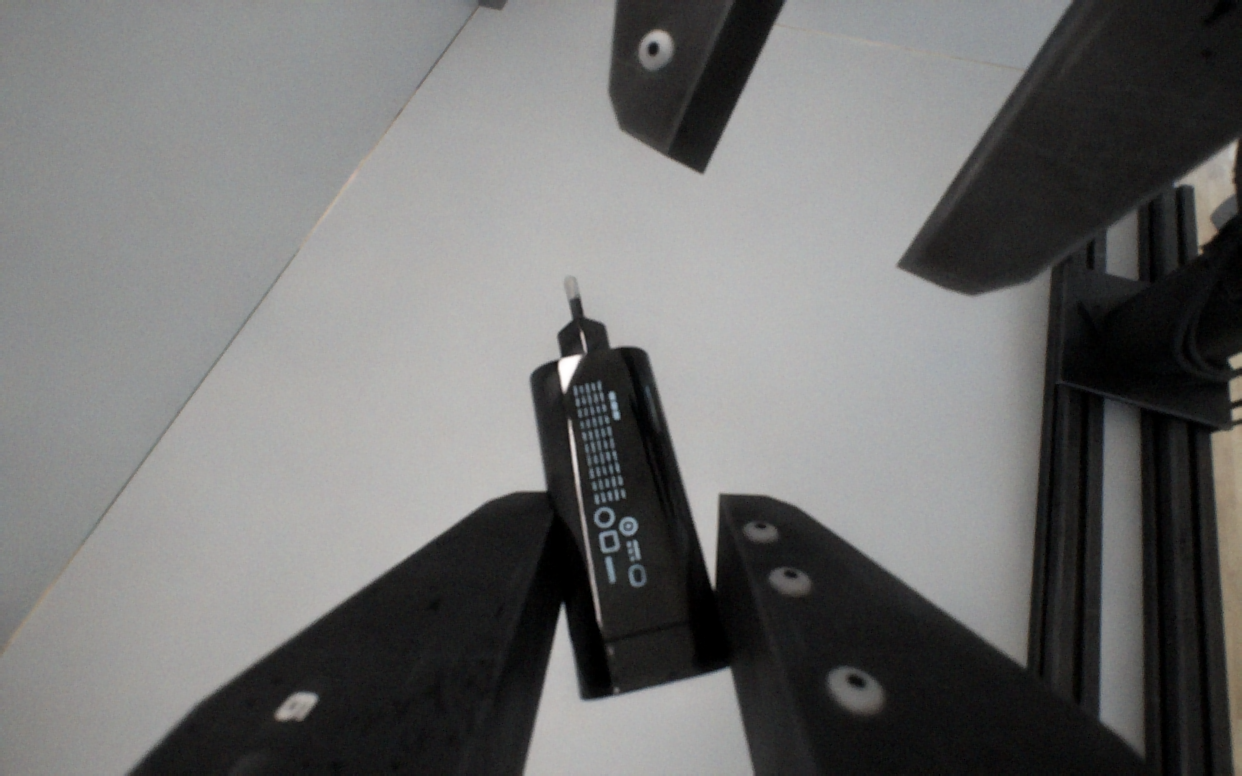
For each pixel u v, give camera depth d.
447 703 0.059
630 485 0.102
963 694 0.060
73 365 0.408
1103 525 0.426
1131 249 0.530
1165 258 0.489
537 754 0.380
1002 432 0.460
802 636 0.069
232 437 0.489
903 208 0.562
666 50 0.086
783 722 0.061
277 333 0.532
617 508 0.100
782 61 0.662
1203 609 0.374
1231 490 1.288
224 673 0.409
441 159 0.619
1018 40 0.615
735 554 0.092
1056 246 0.072
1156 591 0.394
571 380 0.112
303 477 0.470
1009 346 0.493
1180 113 0.064
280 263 0.558
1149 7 0.063
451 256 0.562
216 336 0.514
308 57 0.515
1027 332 0.498
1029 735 0.055
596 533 0.098
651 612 0.092
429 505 0.455
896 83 0.638
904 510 0.437
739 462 0.459
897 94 0.631
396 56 0.621
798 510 0.104
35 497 0.411
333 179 0.590
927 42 0.649
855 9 0.645
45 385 0.395
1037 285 0.518
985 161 0.073
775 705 0.065
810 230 0.556
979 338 0.497
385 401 0.497
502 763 0.065
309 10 0.501
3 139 0.333
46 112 0.348
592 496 0.101
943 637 0.069
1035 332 0.497
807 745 0.054
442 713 0.058
